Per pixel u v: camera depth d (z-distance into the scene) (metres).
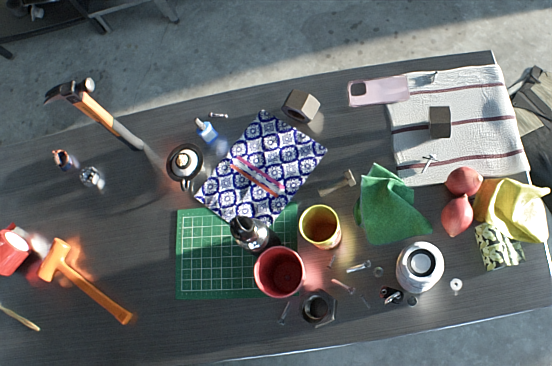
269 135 1.138
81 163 1.119
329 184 1.079
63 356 0.978
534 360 1.811
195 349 0.996
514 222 1.066
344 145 1.133
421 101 1.166
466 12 2.263
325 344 1.005
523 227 1.063
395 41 2.209
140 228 1.072
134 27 2.252
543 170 2.024
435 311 1.027
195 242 1.062
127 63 2.187
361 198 1.082
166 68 2.173
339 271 1.050
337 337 1.010
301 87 1.177
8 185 1.101
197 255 1.053
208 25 2.243
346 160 1.122
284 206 1.086
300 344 1.005
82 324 1.002
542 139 2.069
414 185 1.105
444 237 1.073
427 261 0.868
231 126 1.147
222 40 2.215
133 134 1.142
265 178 1.108
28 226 1.069
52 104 2.126
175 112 1.158
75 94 0.823
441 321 1.021
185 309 1.021
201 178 1.108
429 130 1.125
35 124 2.094
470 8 2.271
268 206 1.086
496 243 1.014
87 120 2.097
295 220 1.079
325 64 2.171
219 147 1.131
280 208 1.084
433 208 1.092
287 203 1.090
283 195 1.095
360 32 2.223
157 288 1.032
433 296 1.037
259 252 0.956
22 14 2.092
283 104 1.111
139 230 1.071
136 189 1.100
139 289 1.031
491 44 2.210
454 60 1.201
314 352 1.816
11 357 0.973
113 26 2.259
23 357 0.974
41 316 1.004
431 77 1.185
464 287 1.042
